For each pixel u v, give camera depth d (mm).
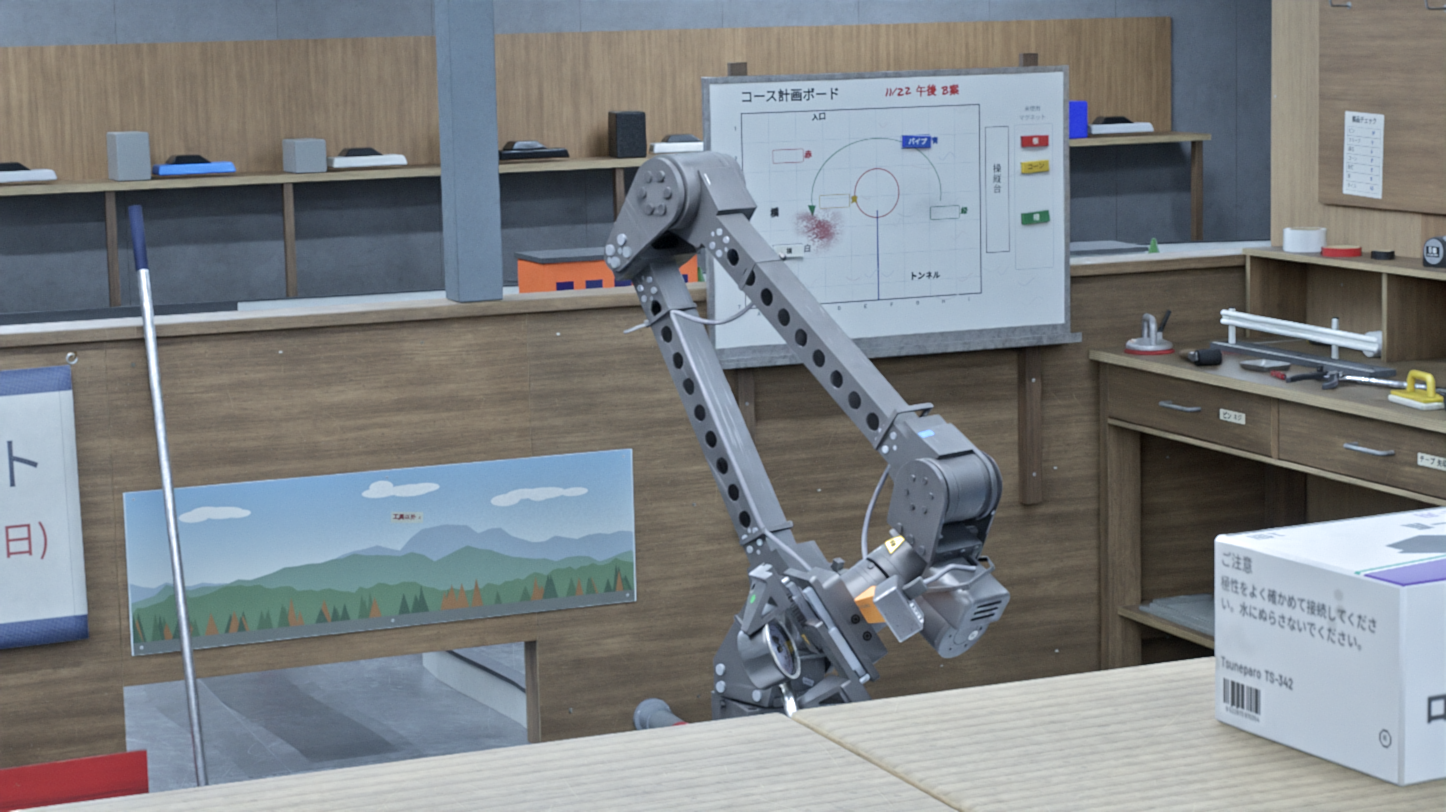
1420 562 549
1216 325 6650
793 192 6120
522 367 5986
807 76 6097
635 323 6074
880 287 6231
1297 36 6629
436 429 5927
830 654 2339
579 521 6073
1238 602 576
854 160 6168
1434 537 574
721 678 2514
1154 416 6295
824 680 2371
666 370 6116
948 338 6309
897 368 6334
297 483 5818
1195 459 6672
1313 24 6565
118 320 5722
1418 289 6138
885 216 6214
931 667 6462
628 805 536
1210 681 622
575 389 6039
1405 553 559
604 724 6160
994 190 6312
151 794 551
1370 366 5964
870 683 6405
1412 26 6191
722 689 2510
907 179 6224
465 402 5945
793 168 6114
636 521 6131
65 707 5692
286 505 5815
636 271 2566
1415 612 531
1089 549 6588
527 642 6143
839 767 559
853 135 6160
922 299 6275
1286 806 525
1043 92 6330
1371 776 543
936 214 6263
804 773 555
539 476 6024
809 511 6292
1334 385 5735
